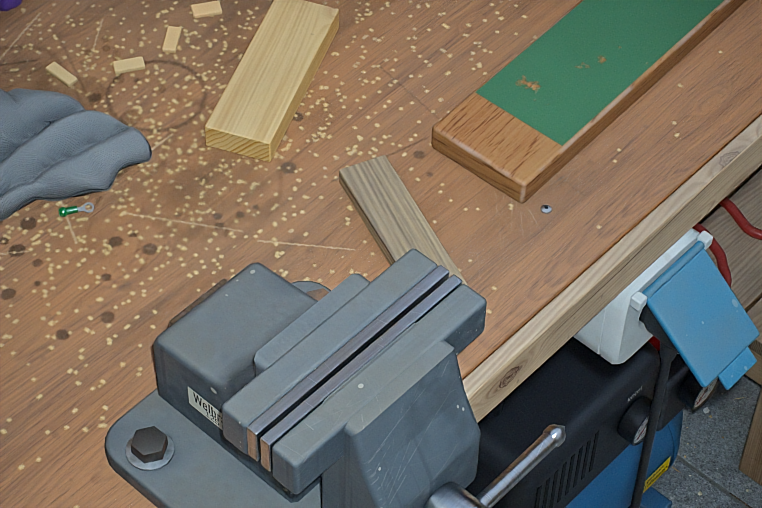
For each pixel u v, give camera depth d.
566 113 1.249
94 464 1.097
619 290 1.228
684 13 1.310
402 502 1.001
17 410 1.119
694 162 1.252
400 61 1.305
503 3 1.342
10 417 1.116
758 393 2.251
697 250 1.264
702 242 1.267
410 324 1.007
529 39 1.321
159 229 1.207
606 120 1.260
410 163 1.247
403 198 1.212
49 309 1.166
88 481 1.090
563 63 1.278
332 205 1.223
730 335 1.266
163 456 1.082
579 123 1.244
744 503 2.156
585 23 1.302
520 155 1.226
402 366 0.989
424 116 1.273
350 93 1.285
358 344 0.998
